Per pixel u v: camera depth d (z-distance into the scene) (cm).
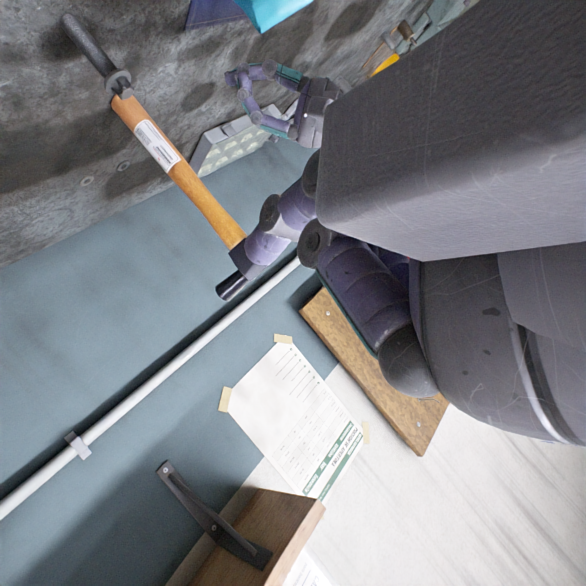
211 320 79.5
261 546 55.6
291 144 109.7
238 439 73.9
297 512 57.1
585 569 105.9
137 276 75.2
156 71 48.0
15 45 34.6
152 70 47.4
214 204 47.2
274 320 86.8
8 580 54.9
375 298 6.9
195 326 77.4
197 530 65.5
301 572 58.9
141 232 78.8
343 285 7.5
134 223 78.7
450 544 89.2
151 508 63.4
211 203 47.1
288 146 108.8
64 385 63.4
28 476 57.8
